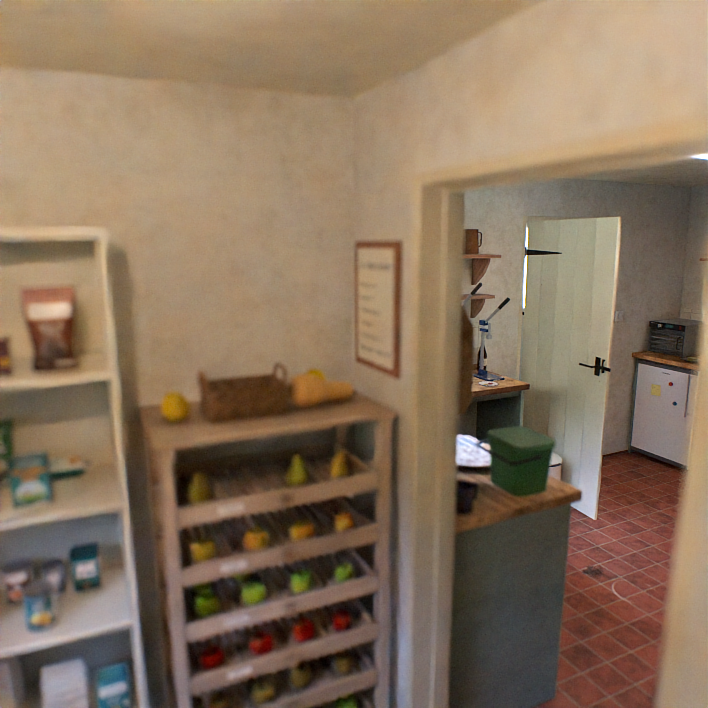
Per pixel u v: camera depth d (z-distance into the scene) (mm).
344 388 1859
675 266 5039
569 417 3998
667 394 4690
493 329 4306
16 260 1606
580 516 3914
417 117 1594
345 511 2160
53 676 1585
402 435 1822
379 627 1892
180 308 1827
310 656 1798
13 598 1638
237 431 1587
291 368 2018
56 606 1648
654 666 2503
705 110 865
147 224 1745
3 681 1643
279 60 1521
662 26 915
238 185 1839
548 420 4211
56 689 1579
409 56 1492
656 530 3708
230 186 1829
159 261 1777
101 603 1665
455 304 1706
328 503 2092
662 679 1009
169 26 1268
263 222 1892
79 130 1626
